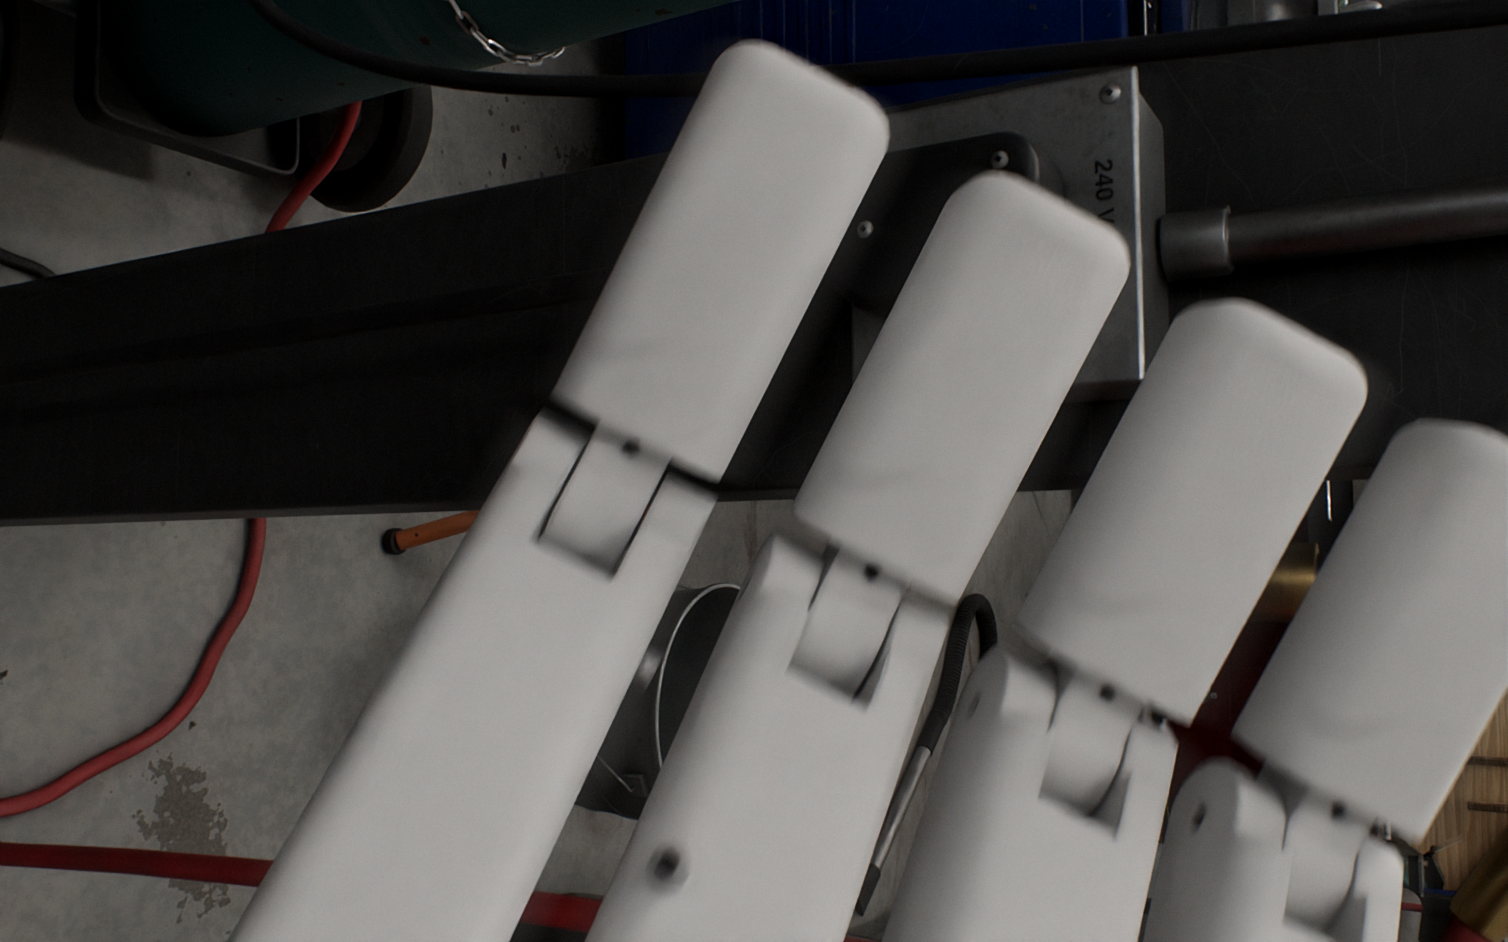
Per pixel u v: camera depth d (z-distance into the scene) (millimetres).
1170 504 90
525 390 620
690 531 91
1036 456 489
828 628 92
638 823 89
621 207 598
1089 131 429
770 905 80
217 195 1335
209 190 1326
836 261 432
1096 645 91
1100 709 94
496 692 81
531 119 1798
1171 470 90
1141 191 421
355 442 677
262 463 713
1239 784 96
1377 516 95
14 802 1106
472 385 638
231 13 1017
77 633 1180
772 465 547
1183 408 90
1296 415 89
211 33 1036
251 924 72
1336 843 95
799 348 544
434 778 78
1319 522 3690
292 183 1422
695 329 88
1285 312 447
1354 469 446
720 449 90
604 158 1950
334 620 1448
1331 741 92
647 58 1817
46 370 669
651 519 91
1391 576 92
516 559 85
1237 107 460
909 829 2879
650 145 1801
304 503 694
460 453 639
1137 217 419
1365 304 434
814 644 92
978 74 350
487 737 80
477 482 632
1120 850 88
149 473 764
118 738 1212
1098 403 478
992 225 88
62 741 1164
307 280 705
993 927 83
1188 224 440
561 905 629
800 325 545
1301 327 444
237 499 722
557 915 628
